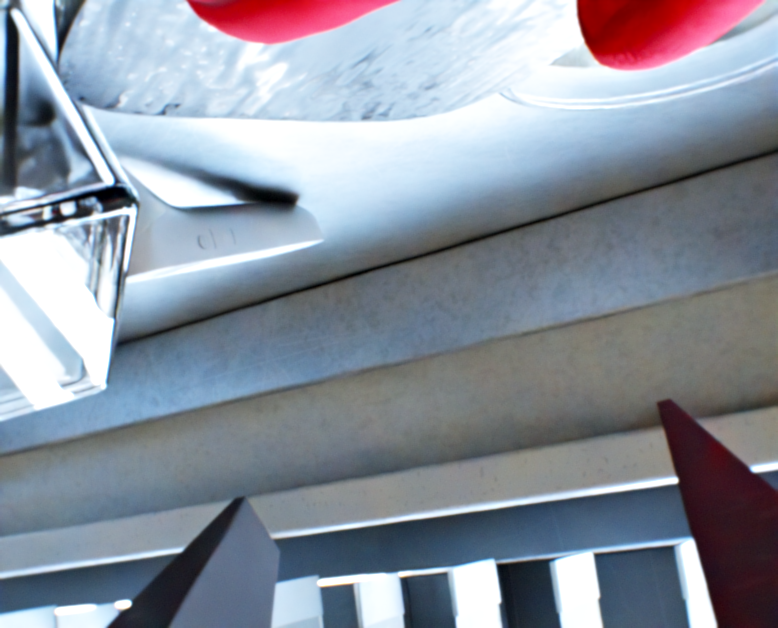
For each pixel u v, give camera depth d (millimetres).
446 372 797
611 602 928
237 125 483
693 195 655
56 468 1025
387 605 925
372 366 777
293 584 965
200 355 868
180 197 569
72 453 1014
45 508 1030
